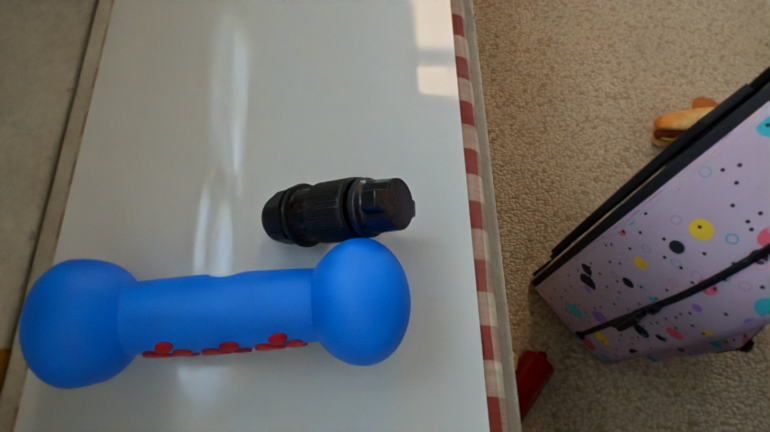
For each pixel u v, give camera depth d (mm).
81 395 258
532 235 827
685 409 729
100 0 416
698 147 435
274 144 314
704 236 446
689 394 736
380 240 291
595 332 689
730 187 424
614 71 953
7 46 397
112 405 256
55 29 404
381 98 328
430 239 291
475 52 399
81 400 257
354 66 337
